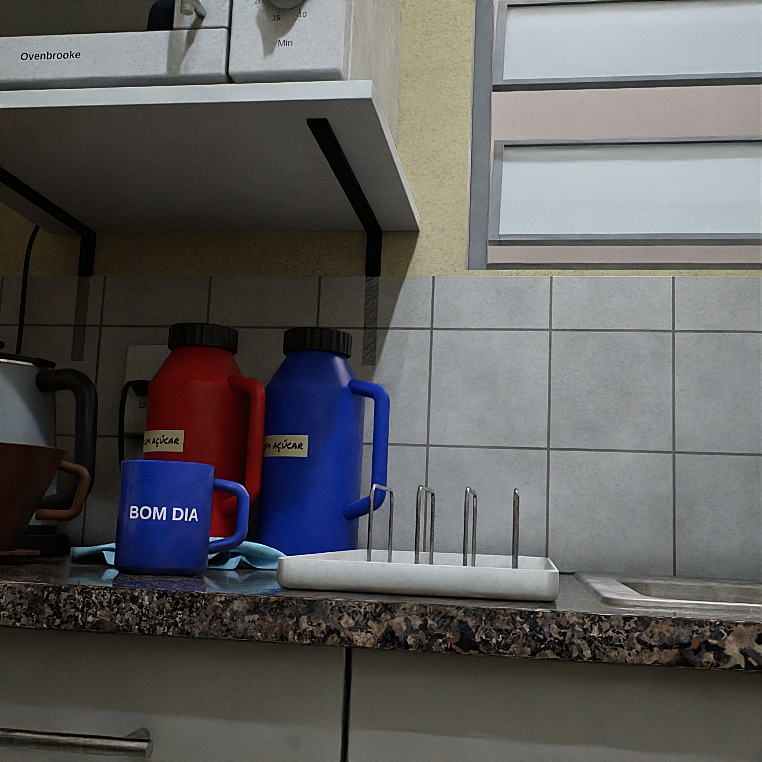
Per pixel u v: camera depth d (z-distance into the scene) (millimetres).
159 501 794
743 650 580
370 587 678
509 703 634
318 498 1074
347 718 667
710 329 1192
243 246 1308
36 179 1136
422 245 1271
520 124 2268
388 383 1242
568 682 630
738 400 1175
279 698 656
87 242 1336
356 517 1084
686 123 2209
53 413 1114
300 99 894
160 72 929
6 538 858
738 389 1177
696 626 586
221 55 922
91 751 626
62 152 1048
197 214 1242
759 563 1143
